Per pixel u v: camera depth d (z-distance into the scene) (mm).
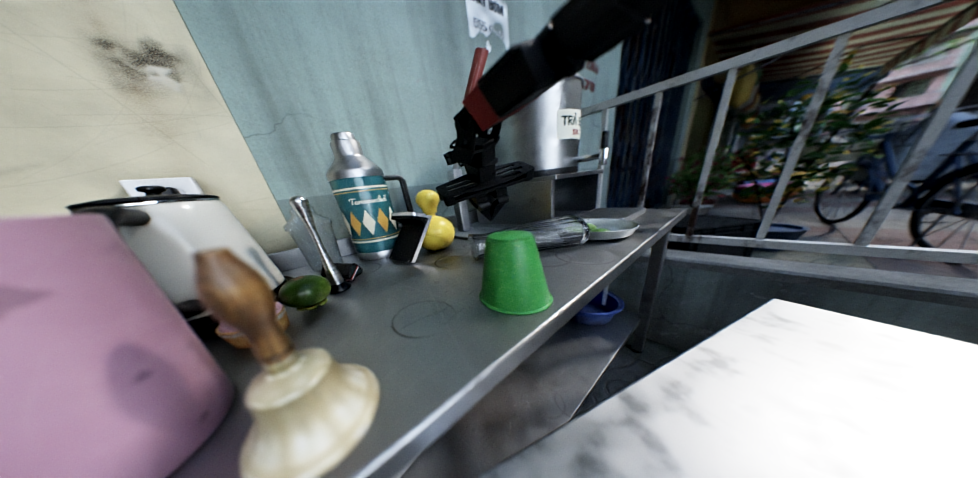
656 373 205
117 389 105
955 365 179
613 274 304
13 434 83
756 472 134
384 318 250
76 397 95
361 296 315
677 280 746
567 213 773
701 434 155
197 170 414
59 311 93
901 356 191
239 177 450
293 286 262
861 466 131
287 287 262
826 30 441
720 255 707
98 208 184
